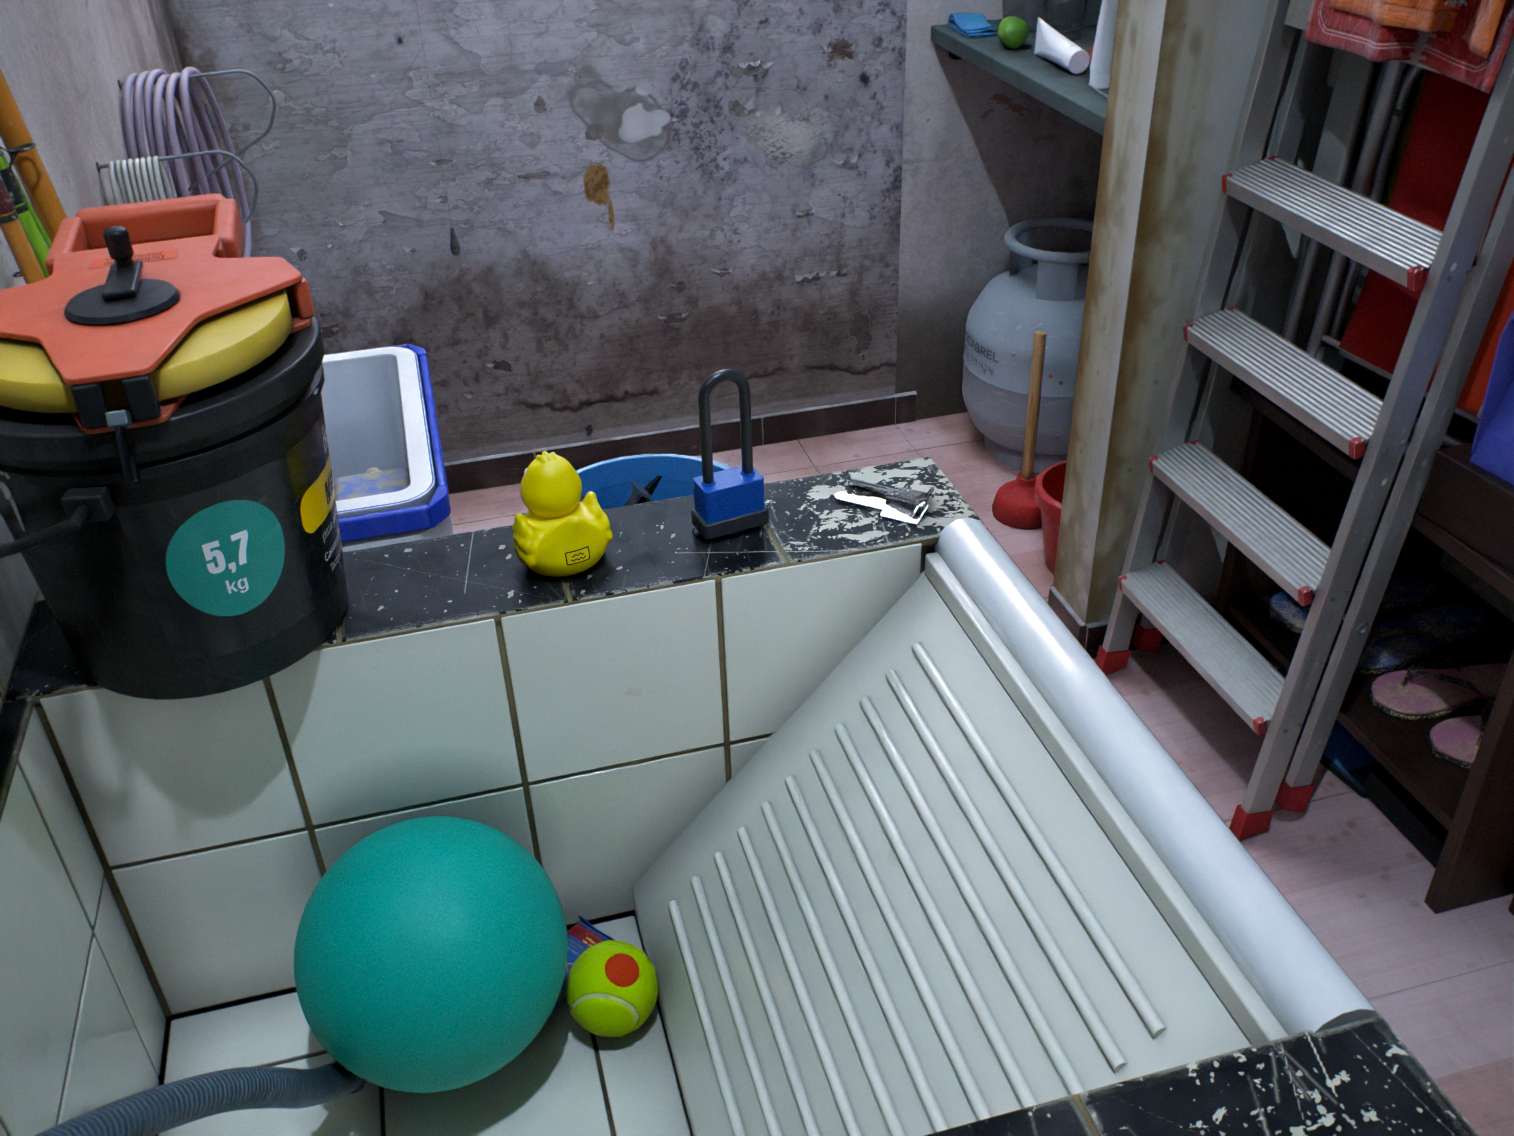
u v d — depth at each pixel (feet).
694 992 3.052
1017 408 8.818
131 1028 2.969
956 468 9.295
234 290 2.523
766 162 8.570
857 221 8.953
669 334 9.024
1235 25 5.683
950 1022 2.488
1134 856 2.321
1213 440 6.651
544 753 3.140
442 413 8.892
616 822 3.320
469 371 8.787
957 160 8.920
